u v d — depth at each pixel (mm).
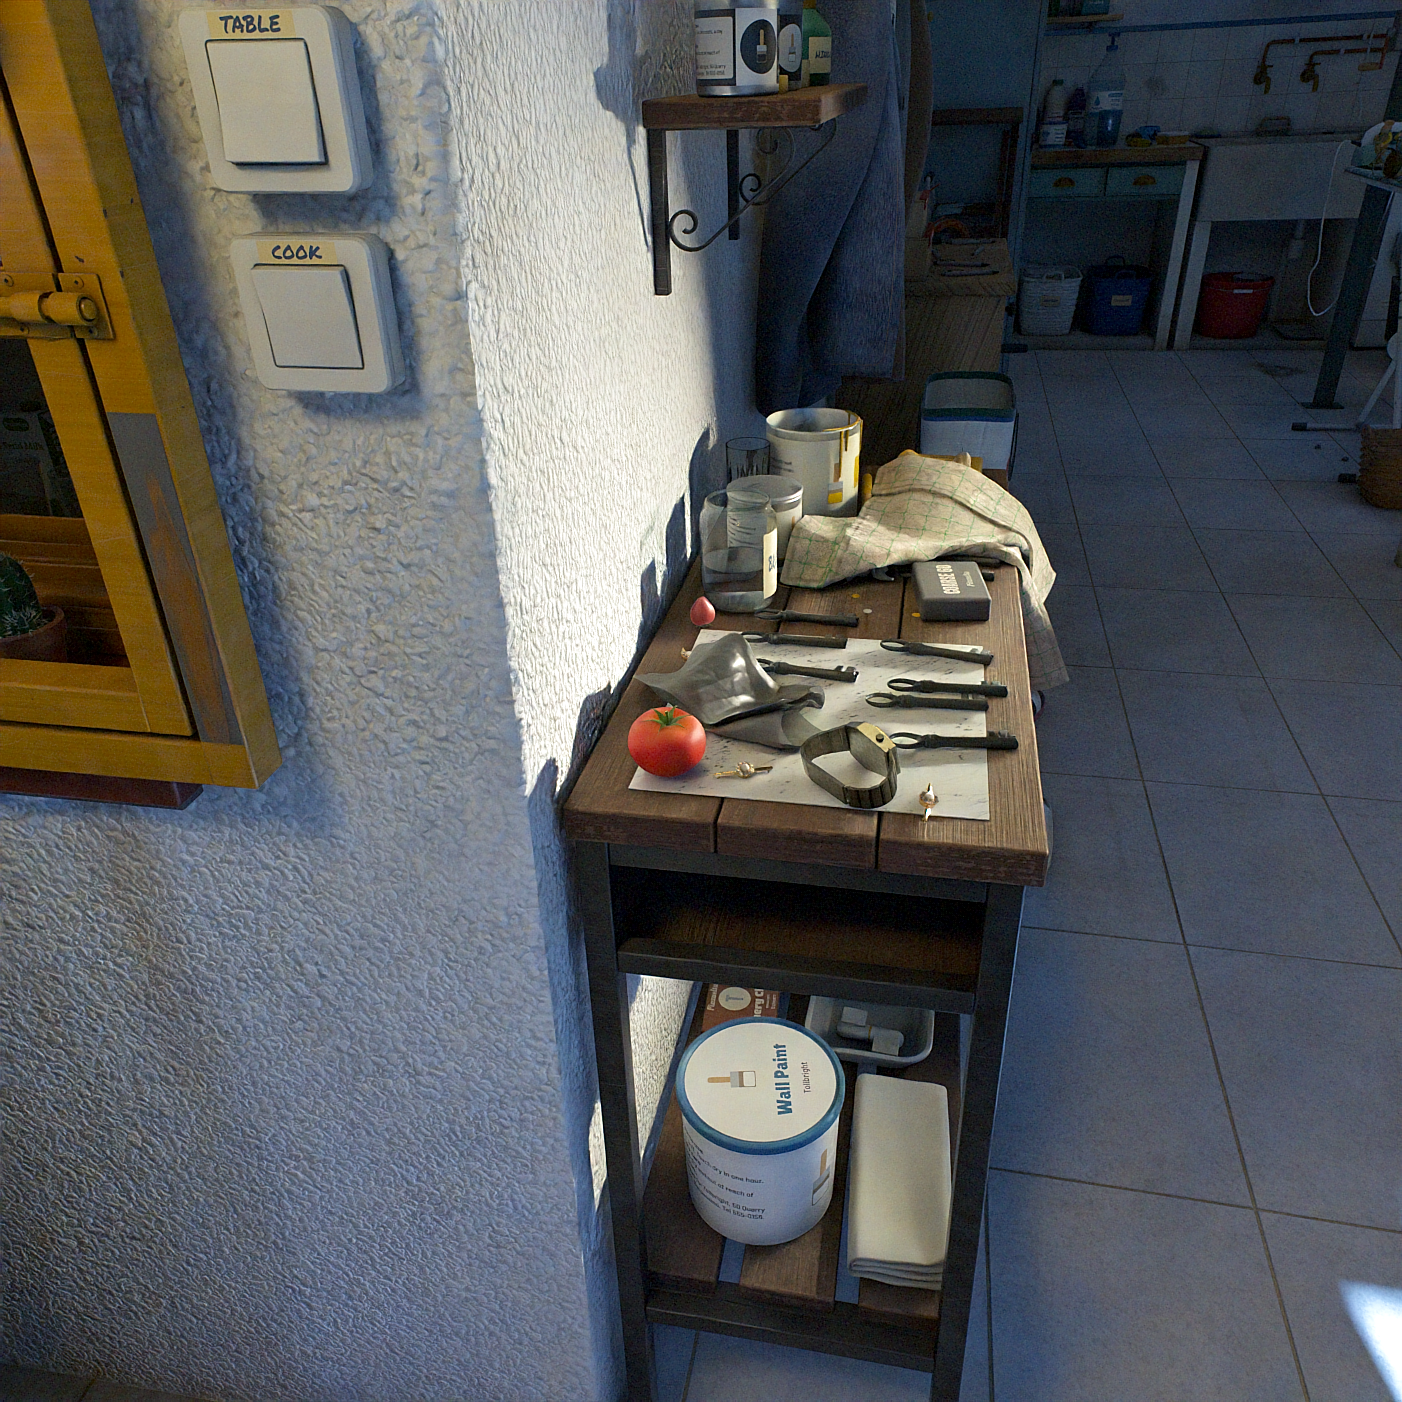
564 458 819
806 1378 1282
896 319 1541
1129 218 5928
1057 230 6016
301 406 682
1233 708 2558
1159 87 5626
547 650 814
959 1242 985
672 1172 1231
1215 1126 1566
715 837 827
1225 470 4012
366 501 703
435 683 761
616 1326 1196
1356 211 5208
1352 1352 1298
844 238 1491
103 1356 1284
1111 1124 1572
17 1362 1326
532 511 759
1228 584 3154
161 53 600
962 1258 994
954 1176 960
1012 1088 1629
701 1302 1126
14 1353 1319
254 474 710
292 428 690
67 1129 1091
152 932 933
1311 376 5110
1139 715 2541
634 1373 1176
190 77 577
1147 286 5608
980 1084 892
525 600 761
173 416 644
